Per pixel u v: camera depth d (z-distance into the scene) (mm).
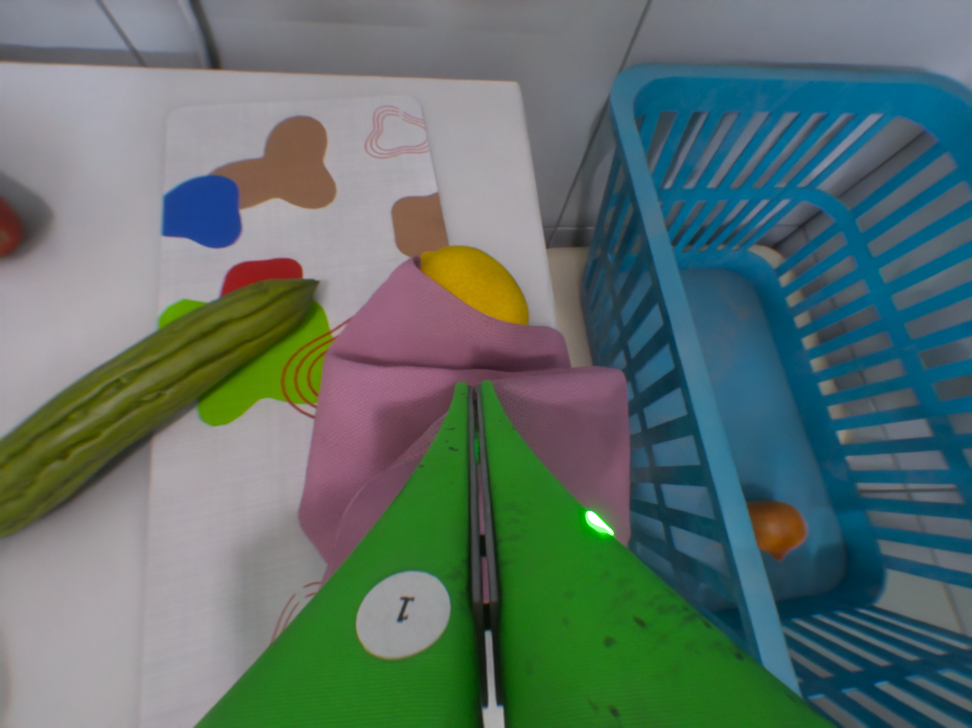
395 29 316
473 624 53
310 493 195
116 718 169
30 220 236
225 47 318
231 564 189
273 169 262
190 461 201
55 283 226
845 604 424
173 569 186
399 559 58
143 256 236
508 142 294
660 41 343
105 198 246
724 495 223
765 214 493
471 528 64
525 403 137
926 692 289
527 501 67
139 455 202
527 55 344
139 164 256
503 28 322
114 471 199
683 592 313
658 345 308
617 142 312
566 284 547
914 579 498
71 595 181
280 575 190
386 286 208
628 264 545
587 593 51
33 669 172
